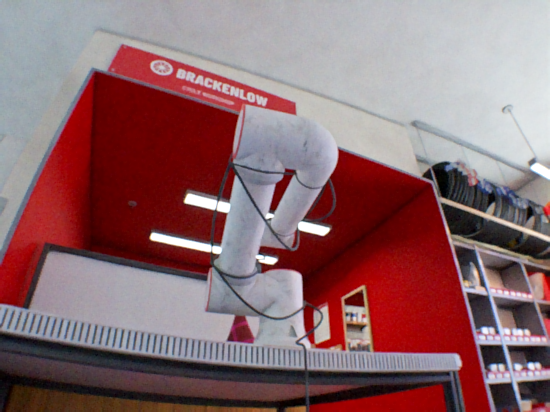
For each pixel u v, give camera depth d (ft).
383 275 10.937
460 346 7.602
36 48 8.215
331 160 2.470
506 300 11.448
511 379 8.894
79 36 8.141
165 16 8.035
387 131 11.321
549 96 11.112
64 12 7.546
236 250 2.639
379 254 11.394
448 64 9.868
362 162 9.167
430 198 9.825
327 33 8.851
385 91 10.683
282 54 9.318
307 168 2.446
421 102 11.157
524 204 11.597
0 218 4.889
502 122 12.180
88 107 7.051
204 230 12.037
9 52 8.174
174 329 6.131
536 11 8.348
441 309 8.452
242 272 2.731
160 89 7.195
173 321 6.202
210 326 6.452
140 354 2.022
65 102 6.545
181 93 8.011
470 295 10.702
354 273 12.427
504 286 12.855
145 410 5.978
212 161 9.101
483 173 15.007
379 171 9.473
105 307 5.795
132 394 5.130
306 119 2.392
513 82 10.528
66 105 6.519
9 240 4.377
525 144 13.399
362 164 9.234
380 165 9.266
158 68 8.138
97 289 5.894
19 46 8.083
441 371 3.036
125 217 11.337
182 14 8.047
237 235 2.591
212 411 6.481
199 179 9.714
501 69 10.061
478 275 11.061
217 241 12.694
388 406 9.109
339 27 8.716
